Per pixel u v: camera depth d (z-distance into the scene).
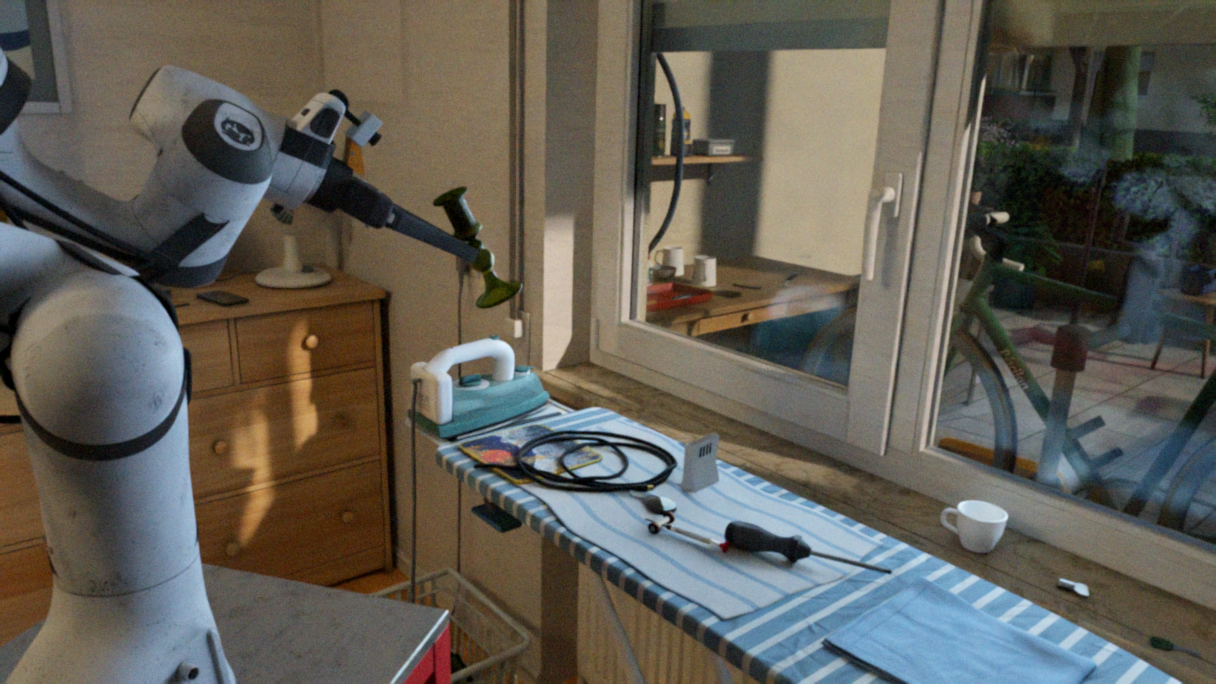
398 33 2.208
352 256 2.650
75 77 2.256
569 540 1.159
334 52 2.521
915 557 1.134
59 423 0.572
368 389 2.510
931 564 1.118
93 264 0.667
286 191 0.916
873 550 1.149
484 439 1.463
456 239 1.041
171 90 0.830
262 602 0.923
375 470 2.589
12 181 0.708
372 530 2.632
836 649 0.937
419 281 2.334
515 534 2.153
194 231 0.817
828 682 0.886
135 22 2.312
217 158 0.788
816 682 0.885
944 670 0.903
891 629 0.972
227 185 0.798
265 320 2.272
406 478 2.603
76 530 0.659
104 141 2.334
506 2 1.826
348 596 0.939
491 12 1.875
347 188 0.952
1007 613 1.013
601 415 1.601
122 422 0.586
